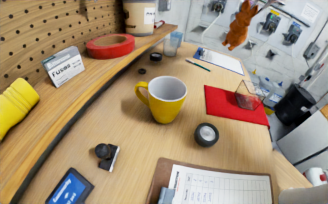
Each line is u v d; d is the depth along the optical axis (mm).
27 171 70
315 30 770
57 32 152
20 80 86
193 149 270
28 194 129
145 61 544
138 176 217
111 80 418
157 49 662
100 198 173
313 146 727
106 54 199
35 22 106
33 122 98
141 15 269
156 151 260
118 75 452
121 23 319
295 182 323
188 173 226
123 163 232
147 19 286
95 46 198
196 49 734
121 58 213
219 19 1334
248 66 1642
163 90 313
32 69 131
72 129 267
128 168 226
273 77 1557
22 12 79
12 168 57
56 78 136
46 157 204
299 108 1198
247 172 226
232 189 200
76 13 170
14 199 105
